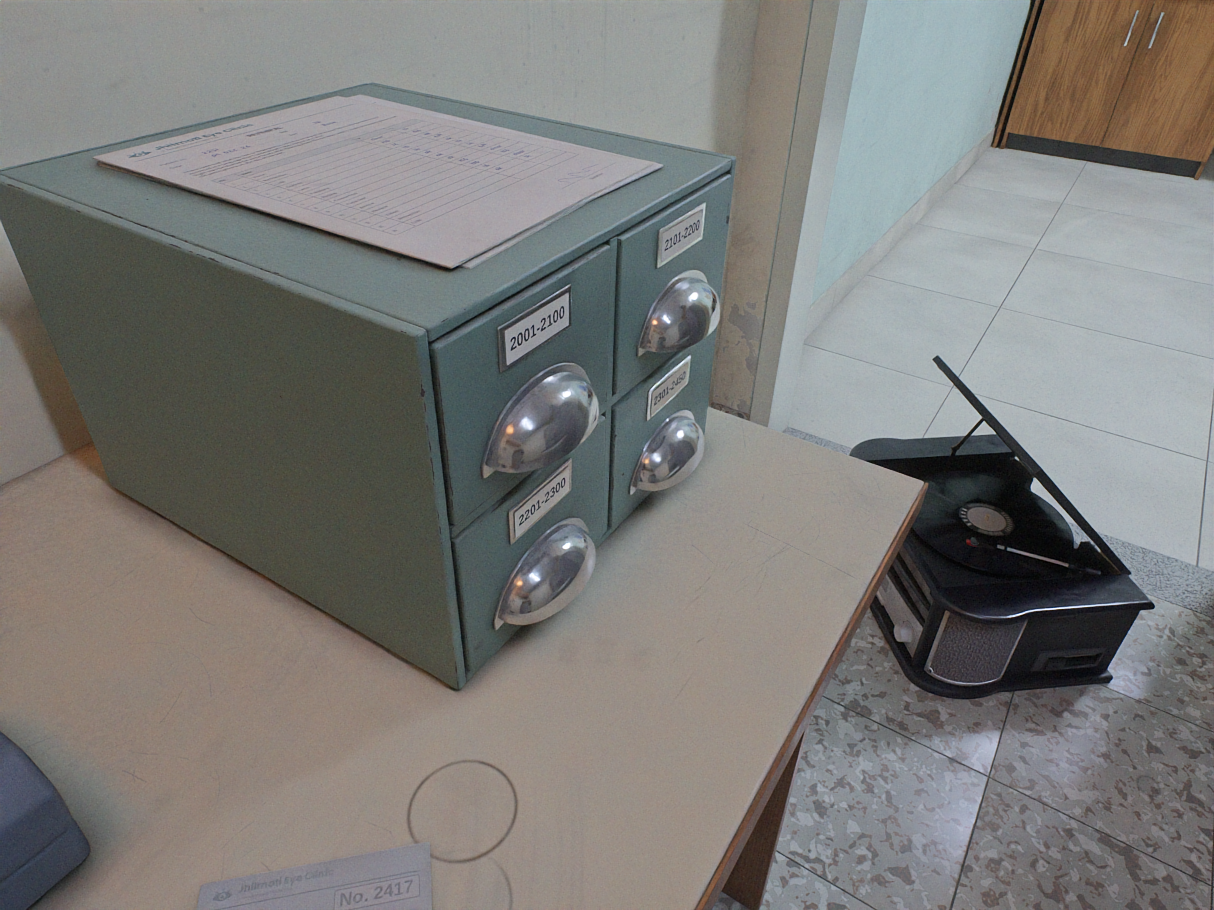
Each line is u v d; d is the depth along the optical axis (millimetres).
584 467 550
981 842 1243
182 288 457
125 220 469
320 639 548
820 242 1831
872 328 2578
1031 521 1581
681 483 692
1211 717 1436
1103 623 1412
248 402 479
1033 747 1377
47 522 635
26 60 593
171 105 687
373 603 517
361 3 808
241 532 573
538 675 528
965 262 3012
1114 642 1447
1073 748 1378
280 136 591
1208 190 3710
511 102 1039
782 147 1634
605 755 483
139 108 667
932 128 3041
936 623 1409
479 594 488
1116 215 3435
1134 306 2742
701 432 667
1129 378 2363
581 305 477
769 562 617
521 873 427
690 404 676
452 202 493
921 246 3127
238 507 556
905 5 2273
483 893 419
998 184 3732
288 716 500
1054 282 2885
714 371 1971
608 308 506
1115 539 1803
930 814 1277
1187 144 3763
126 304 502
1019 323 2627
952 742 1381
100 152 564
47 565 598
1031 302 2752
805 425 2133
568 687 521
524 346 437
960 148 3619
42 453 693
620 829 447
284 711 503
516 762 478
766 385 1919
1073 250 3122
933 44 2656
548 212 483
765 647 551
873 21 2095
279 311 417
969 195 3605
